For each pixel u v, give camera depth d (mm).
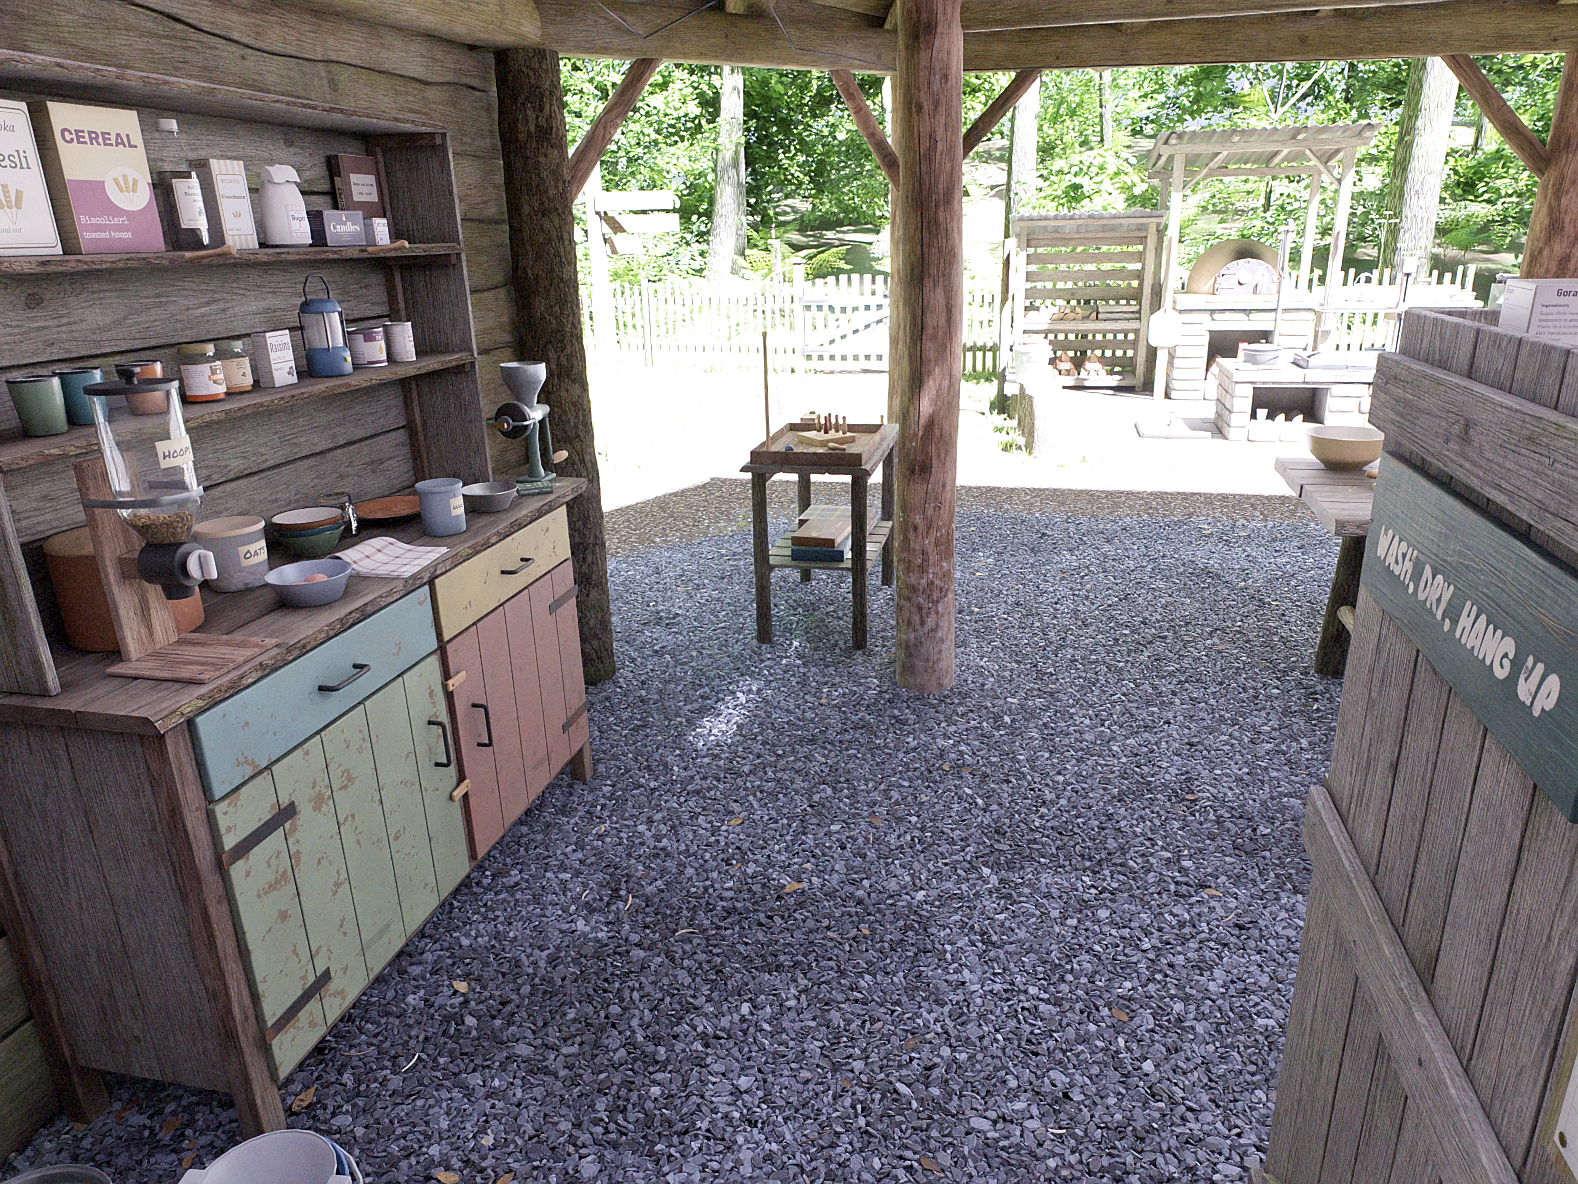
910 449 3342
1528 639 776
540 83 3095
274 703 1738
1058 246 10051
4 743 1640
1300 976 1392
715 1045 2063
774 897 2512
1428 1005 949
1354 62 32425
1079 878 2548
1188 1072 1961
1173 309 9399
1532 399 821
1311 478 3256
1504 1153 798
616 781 3058
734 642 4071
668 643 4083
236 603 1979
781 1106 1904
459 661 2299
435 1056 2072
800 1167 1788
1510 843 818
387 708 2047
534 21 3037
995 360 11049
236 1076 1762
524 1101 1934
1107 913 2416
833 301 11213
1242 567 4807
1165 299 8992
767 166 28463
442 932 2417
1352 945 1121
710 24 3523
